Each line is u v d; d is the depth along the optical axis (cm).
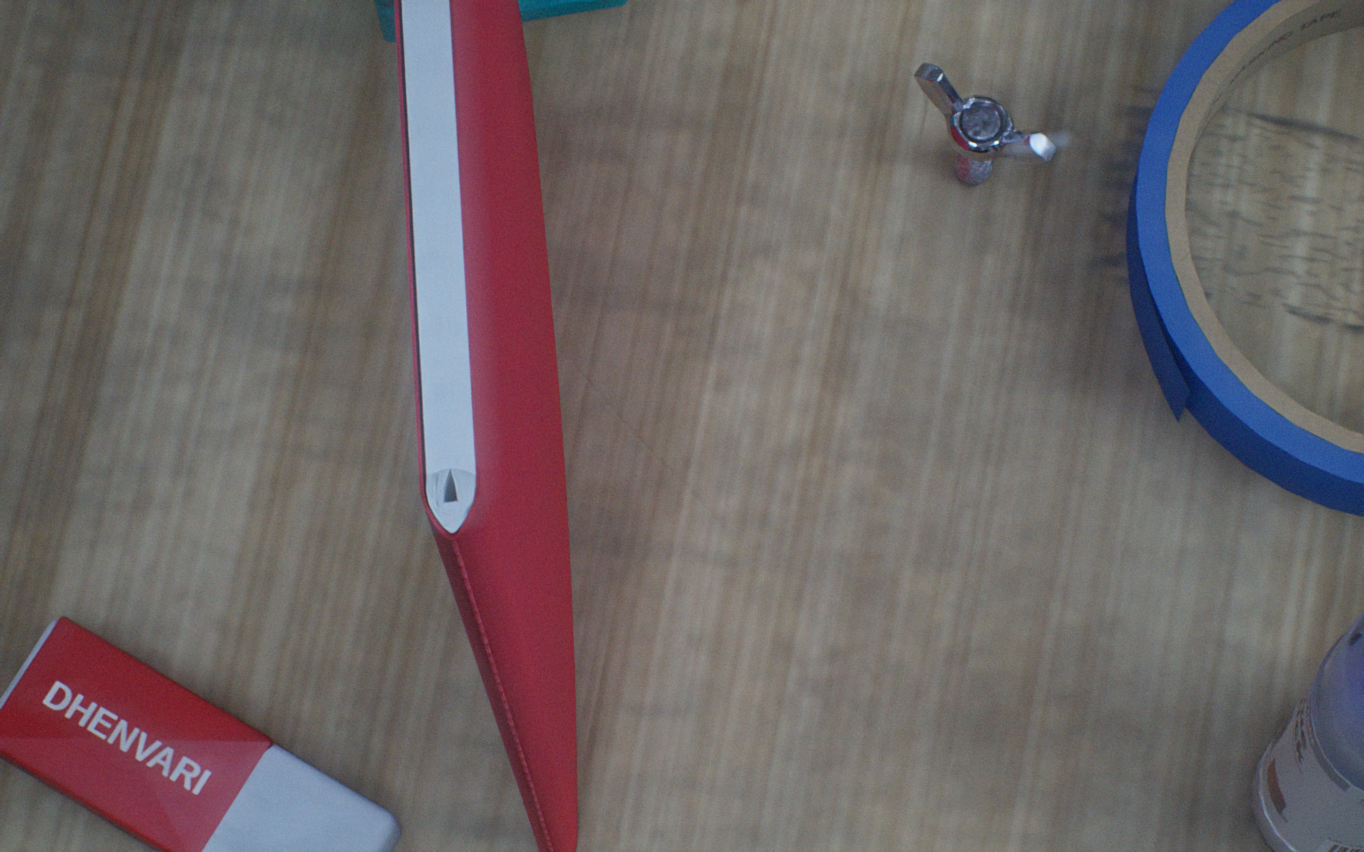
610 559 58.9
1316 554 58.7
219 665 58.6
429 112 38.6
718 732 58.2
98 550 59.2
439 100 38.6
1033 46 61.1
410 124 38.6
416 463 59.4
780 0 61.4
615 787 58.0
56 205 60.7
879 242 60.2
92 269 60.4
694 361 59.8
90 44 61.4
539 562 49.5
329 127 61.0
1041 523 59.0
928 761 58.0
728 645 58.5
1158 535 58.9
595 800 57.9
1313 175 60.4
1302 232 60.1
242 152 60.9
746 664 58.5
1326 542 58.8
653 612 58.7
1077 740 58.0
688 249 60.3
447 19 38.9
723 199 60.5
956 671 58.4
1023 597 58.6
